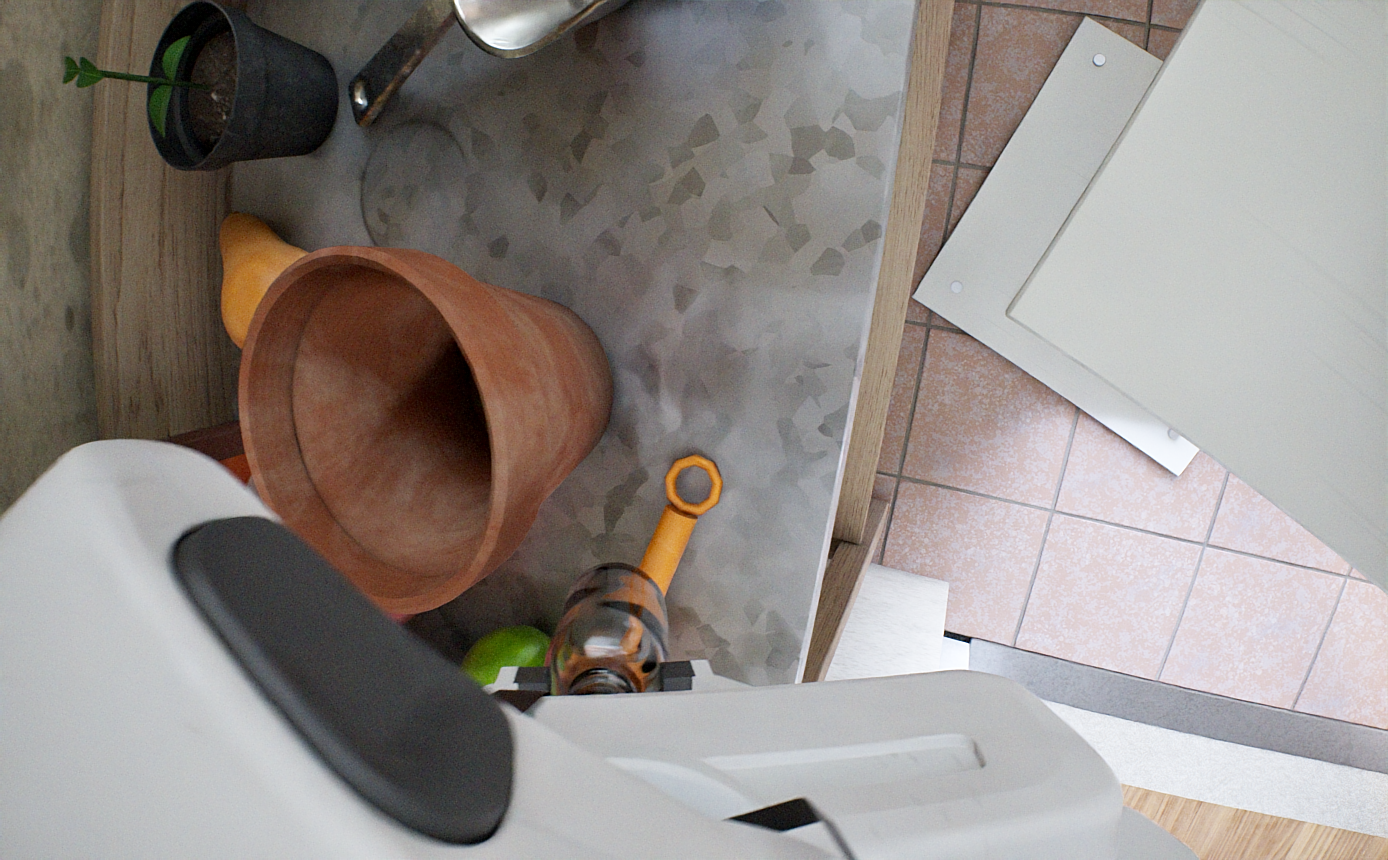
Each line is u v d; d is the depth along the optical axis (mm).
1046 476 1096
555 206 349
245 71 309
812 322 316
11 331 347
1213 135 236
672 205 328
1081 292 266
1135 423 1021
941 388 1128
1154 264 254
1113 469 1056
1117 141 251
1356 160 217
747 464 340
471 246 370
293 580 54
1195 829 1102
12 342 349
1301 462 246
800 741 139
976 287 1067
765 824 74
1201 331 252
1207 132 237
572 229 348
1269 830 1052
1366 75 209
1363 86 211
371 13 365
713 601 361
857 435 970
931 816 109
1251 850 1069
